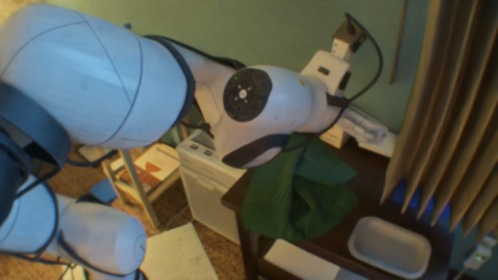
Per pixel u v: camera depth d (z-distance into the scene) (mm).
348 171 773
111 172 1335
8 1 1528
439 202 557
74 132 210
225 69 462
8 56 151
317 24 800
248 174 788
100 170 1674
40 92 169
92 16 208
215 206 1161
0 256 1178
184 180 1183
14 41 152
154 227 1368
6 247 263
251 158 432
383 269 540
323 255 621
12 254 283
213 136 458
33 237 290
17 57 153
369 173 766
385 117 838
